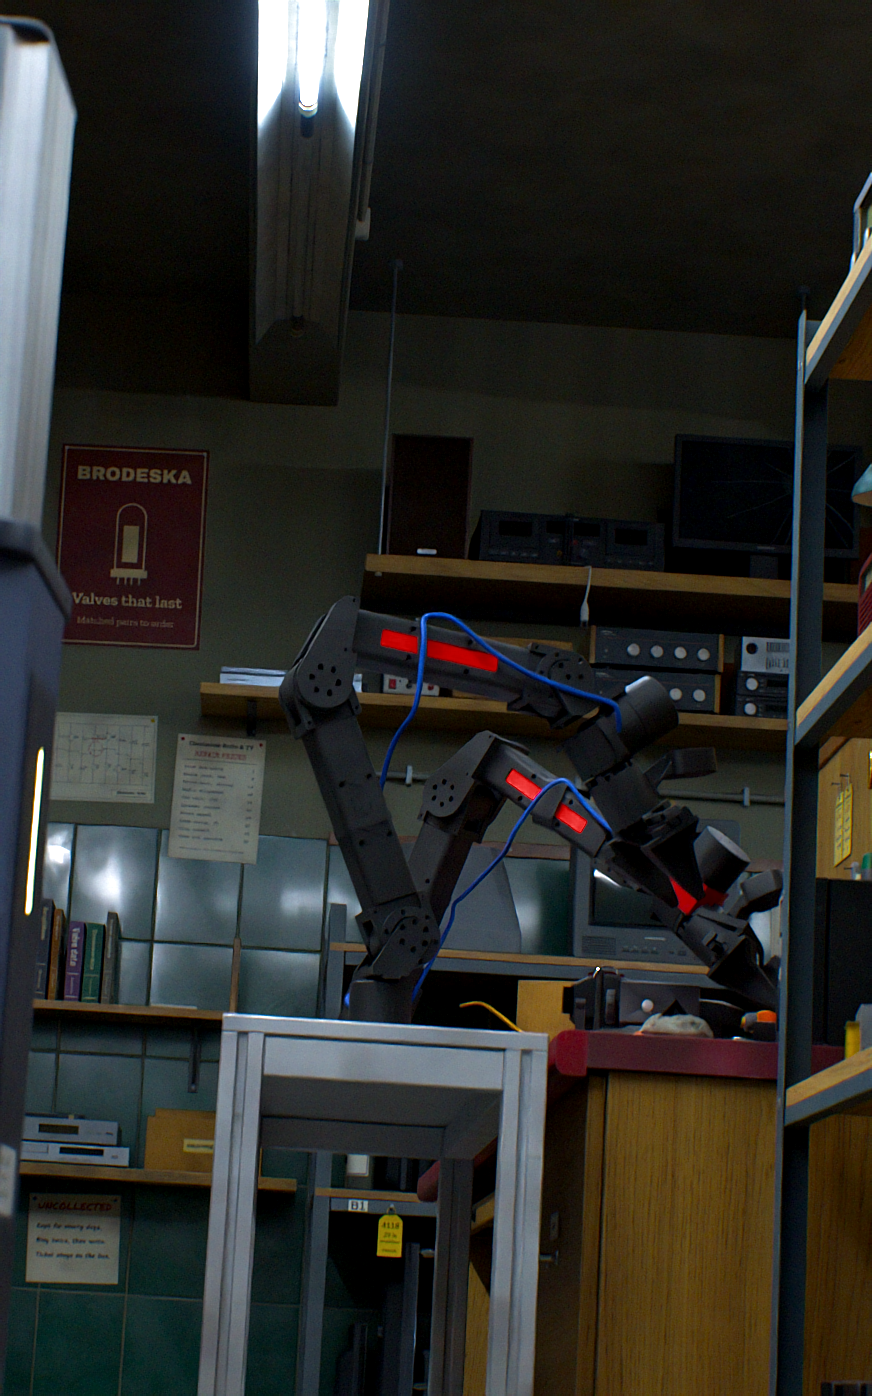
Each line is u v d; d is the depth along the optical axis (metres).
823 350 2.800
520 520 7.023
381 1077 2.779
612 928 6.669
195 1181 6.737
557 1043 2.835
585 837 3.439
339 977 6.510
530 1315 2.733
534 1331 2.730
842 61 5.899
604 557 7.016
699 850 3.351
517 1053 2.783
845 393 7.435
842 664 2.605
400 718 7.128
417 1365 6.807
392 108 6.253
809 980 2.799
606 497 7.369
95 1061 7.060
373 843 2.980
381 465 7.379
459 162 6.509
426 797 3.549
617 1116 2.831
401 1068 2.781
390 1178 6.478
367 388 7.420
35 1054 7.061
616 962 6.525
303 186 5.839
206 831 7.176
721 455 7.137
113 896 7.143
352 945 6.525
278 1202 6.997
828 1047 2.838
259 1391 6.905
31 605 1.499
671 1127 2.829
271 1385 6.908
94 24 5.948
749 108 6.142
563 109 6.204
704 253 6.939
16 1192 1.524
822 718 2.699
